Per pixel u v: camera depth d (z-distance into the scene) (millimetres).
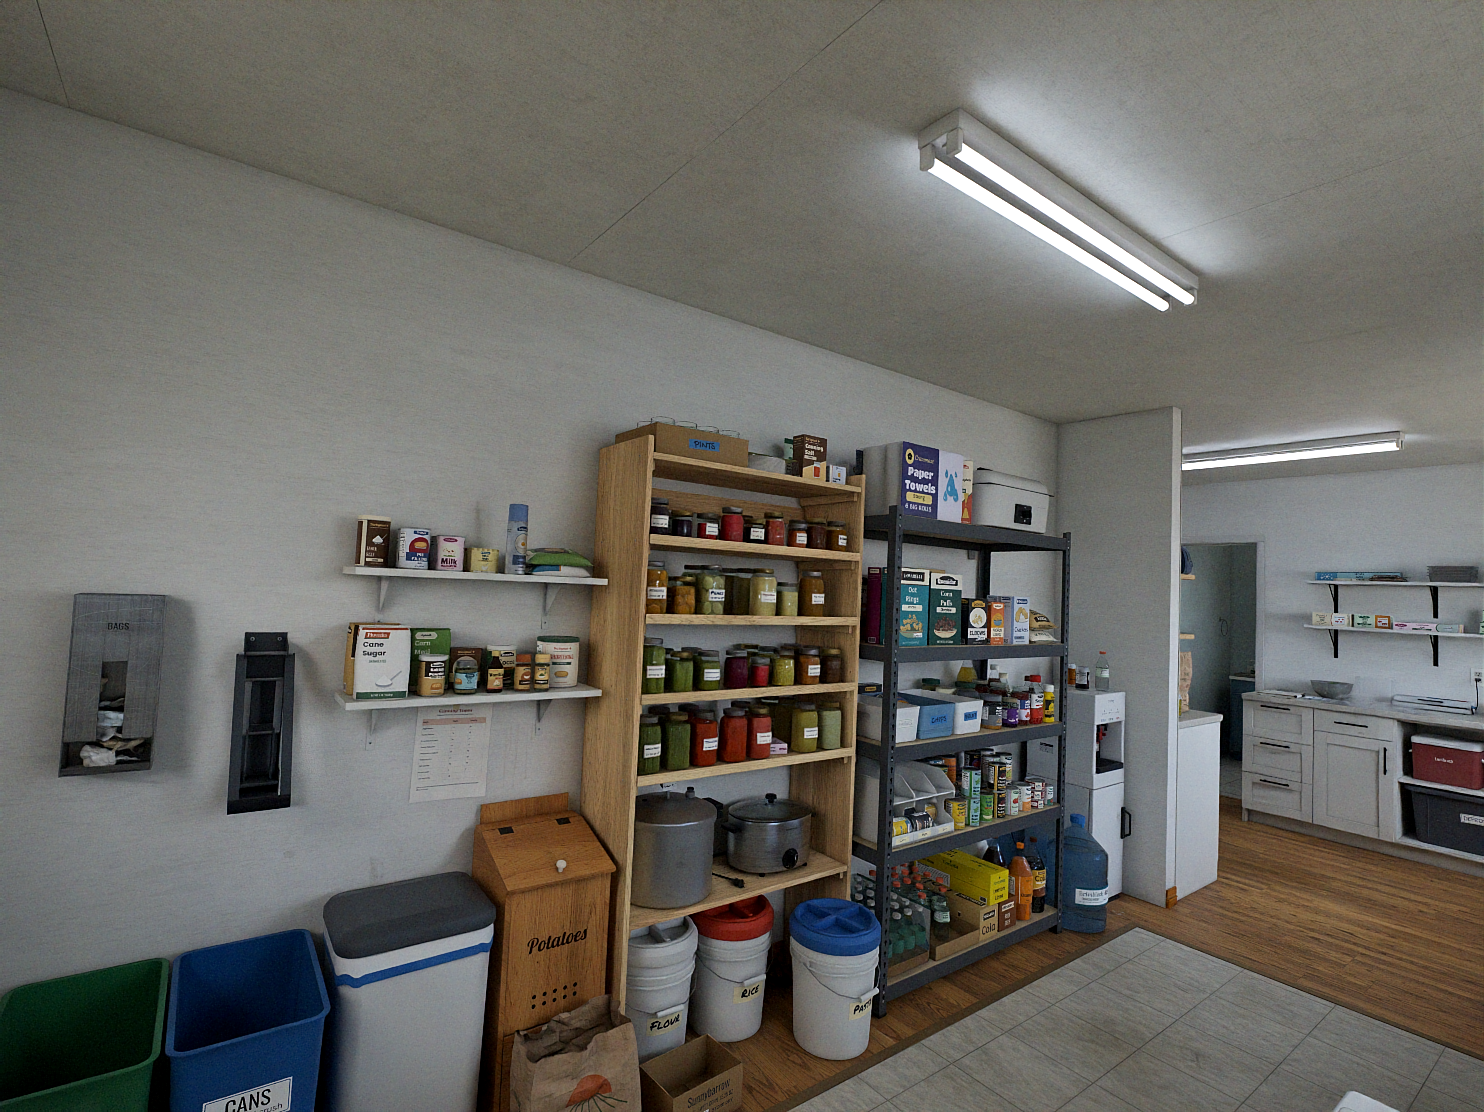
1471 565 4616
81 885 1629
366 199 1988
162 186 1735
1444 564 4719
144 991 1653
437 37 1373
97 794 1649
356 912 1758
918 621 2724
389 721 2022
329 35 1379
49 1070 1551
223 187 1808
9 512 1568
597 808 2249
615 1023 1966
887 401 3289
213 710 1782
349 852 1957
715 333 2716
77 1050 1579
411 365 2070
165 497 1731
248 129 1689
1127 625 3780
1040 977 2829
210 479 1785
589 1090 1753
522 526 2062
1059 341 2833
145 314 1713
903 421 3353
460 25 1340
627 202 1945
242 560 1822
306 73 1488
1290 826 4883
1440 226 1865
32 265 1595
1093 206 1833
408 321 2067
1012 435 3887
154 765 1711
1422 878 4081
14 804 1566
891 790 2563
